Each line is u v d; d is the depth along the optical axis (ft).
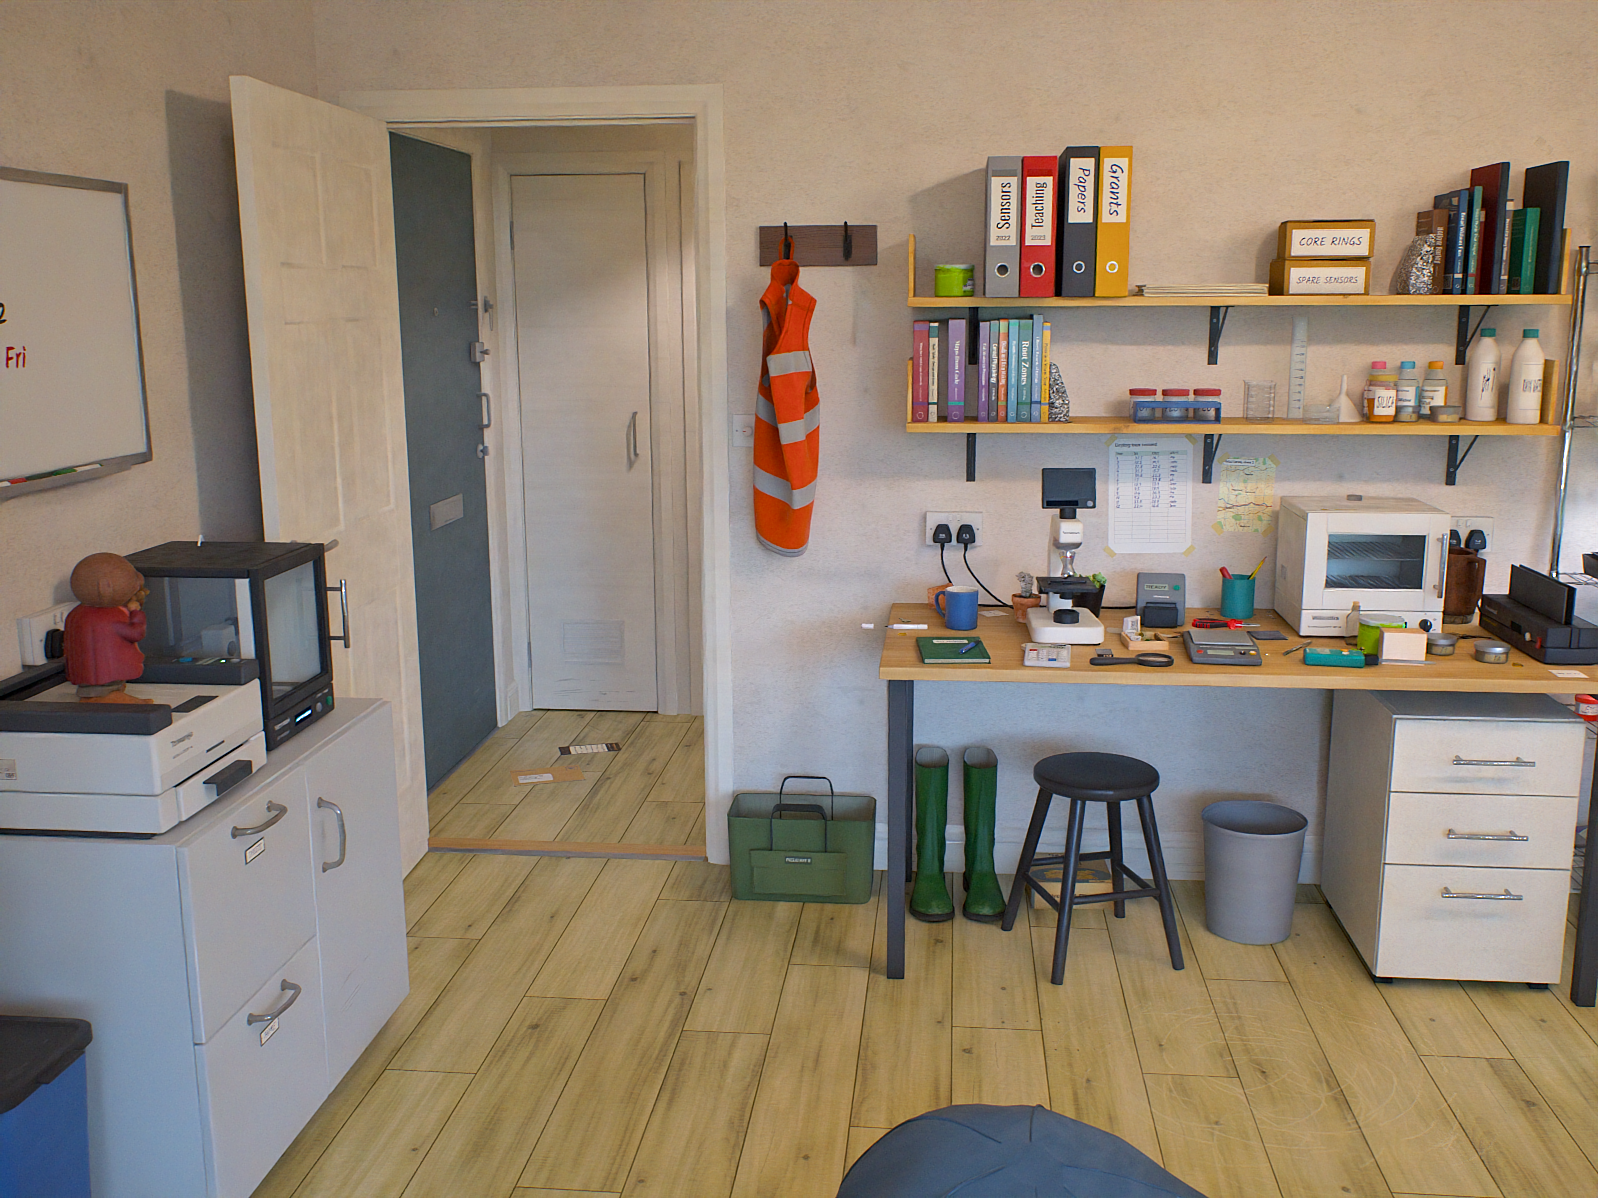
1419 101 11.753
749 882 12.686
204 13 10.689
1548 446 12.167
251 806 8.221
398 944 10.457
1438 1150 8.981
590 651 18.381
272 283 10.328
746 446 12.798
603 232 17.370
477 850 13.892
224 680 8.431
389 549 12.736
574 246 17.435
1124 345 12.345
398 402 12.931
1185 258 12.161
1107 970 11.390
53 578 8.995
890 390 12.610
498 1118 9.379
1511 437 12.182
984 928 12.155
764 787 13.419
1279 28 11.750
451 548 16.141
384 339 12.581
